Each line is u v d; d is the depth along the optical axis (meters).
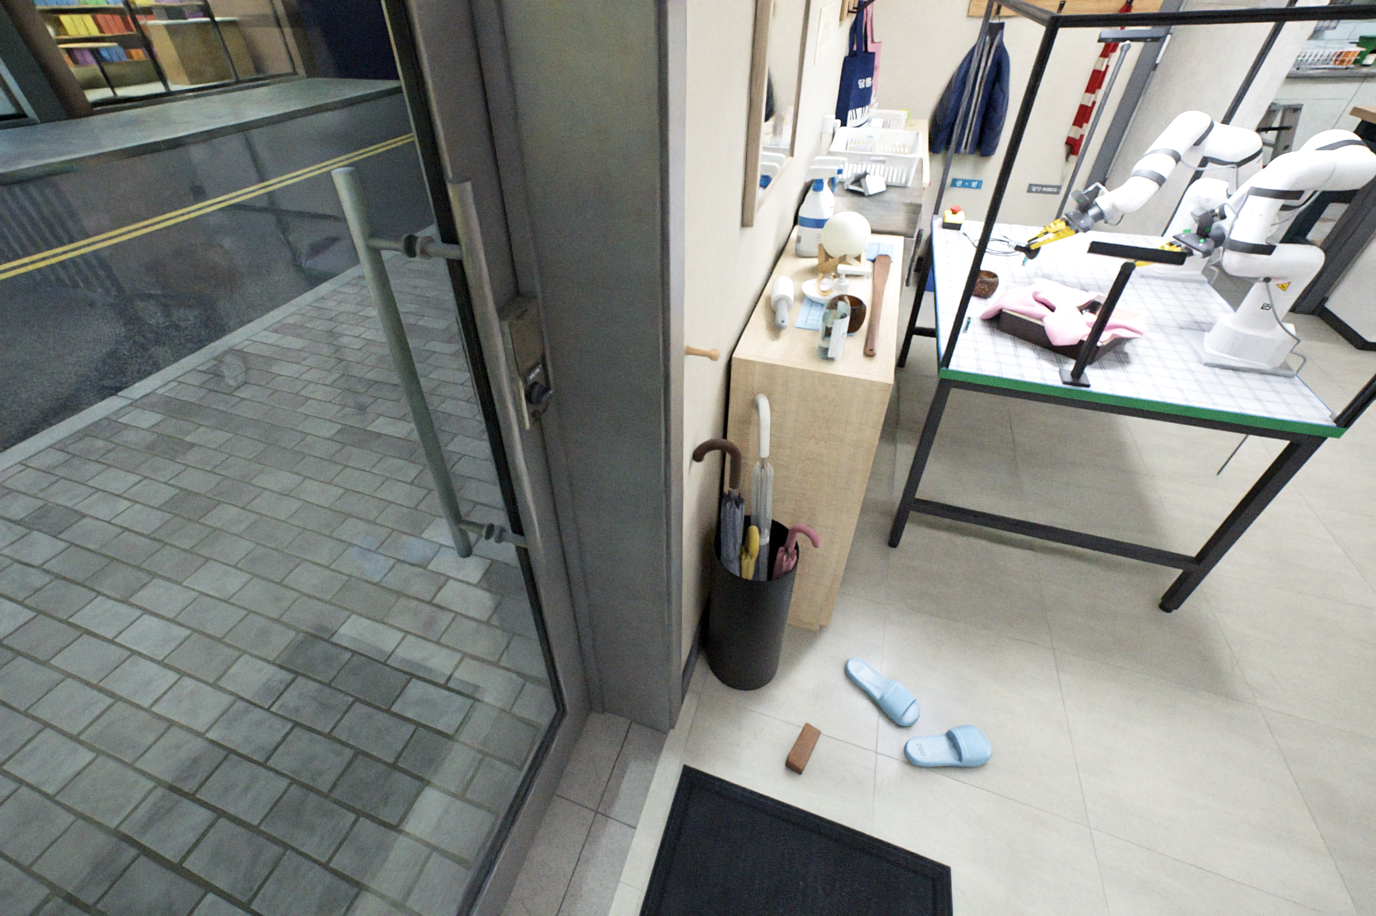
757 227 1.363
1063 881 1.253
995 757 1.444
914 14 3.019
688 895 1.237
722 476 1.552
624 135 0.676
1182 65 2.574
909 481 1.798
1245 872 1.267
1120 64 1.970
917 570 1.897
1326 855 1.291
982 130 3.160
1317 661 1.634
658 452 0.943
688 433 1.091
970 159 3.291
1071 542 1.727
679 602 1.253
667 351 0.844
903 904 1.221
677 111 0.682
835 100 2.562
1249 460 2.275
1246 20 1.021
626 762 1.452
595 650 1.384
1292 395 1.419
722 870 1.270
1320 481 2.180
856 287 1.544
